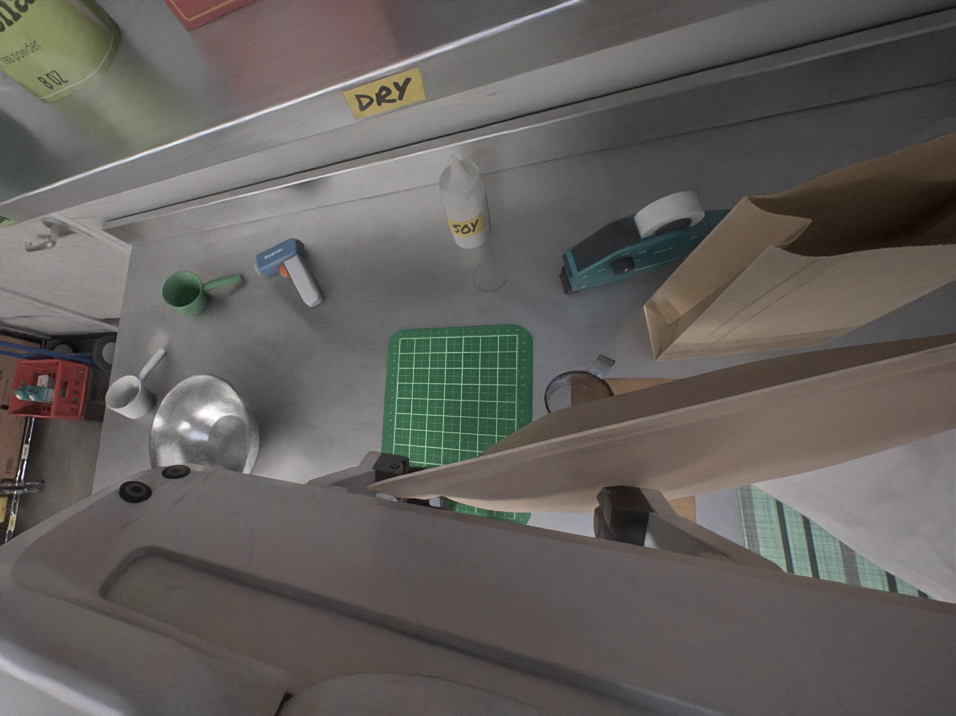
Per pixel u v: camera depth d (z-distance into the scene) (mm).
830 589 71
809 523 454
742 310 377
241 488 113
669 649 61
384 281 743
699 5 176
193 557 87
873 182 302
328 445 738
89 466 2379
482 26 198
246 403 754
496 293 650
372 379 721
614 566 78
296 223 857
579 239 609
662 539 106
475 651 65
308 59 246
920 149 271
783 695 54
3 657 57
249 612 75
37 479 2584
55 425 2594
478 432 625
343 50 235
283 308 835
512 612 69
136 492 109
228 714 52
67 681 52
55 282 1597
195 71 294
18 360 2430
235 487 114
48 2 302
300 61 249
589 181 616
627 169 596
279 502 106
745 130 541
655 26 186
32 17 306
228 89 275
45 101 390
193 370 920
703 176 553
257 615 74
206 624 73
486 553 83
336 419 740
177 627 73
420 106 599
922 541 411
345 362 751
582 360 581
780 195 297
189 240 999
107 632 57
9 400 2395
